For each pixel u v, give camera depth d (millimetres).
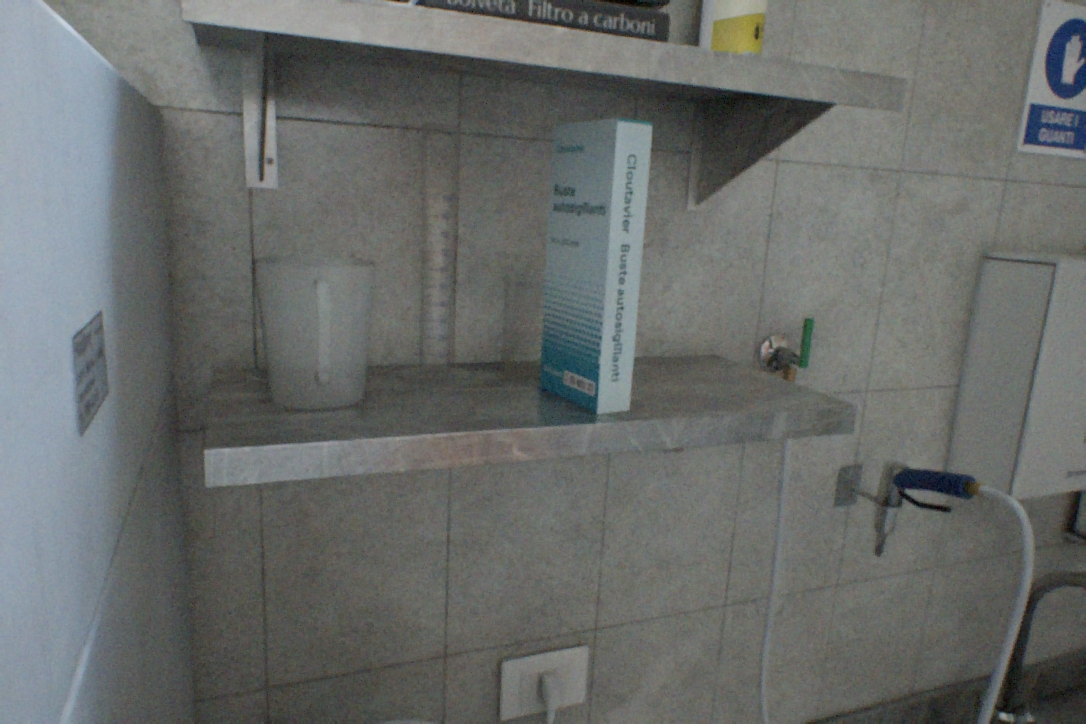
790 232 945
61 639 251
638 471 941
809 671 1143
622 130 599
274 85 689
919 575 1188
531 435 603
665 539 982
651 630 1008
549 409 658
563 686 962
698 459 972
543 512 903
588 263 645
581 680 972
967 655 1282
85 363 302
